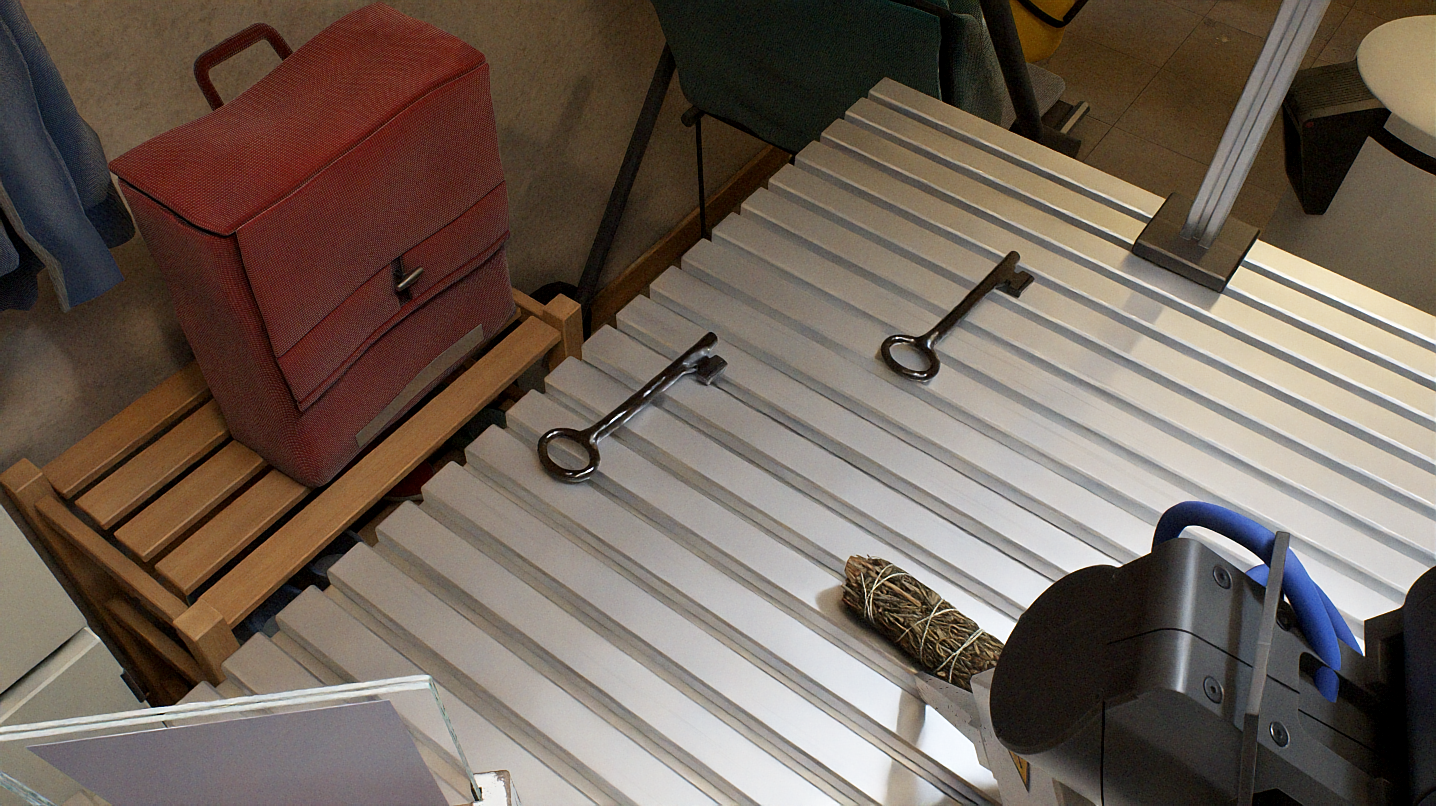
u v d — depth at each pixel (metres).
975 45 1.135
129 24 1.000
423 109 0.979
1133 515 0.628
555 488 0.610
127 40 1.005
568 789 0.508
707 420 0.644
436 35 1.028
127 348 1.161
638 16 1.617
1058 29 2.416
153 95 1.051
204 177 0.902
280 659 0.542
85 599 1.244
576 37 1.524
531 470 0.617
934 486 0.620
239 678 0.535
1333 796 0.293
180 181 0.898
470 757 0.516
